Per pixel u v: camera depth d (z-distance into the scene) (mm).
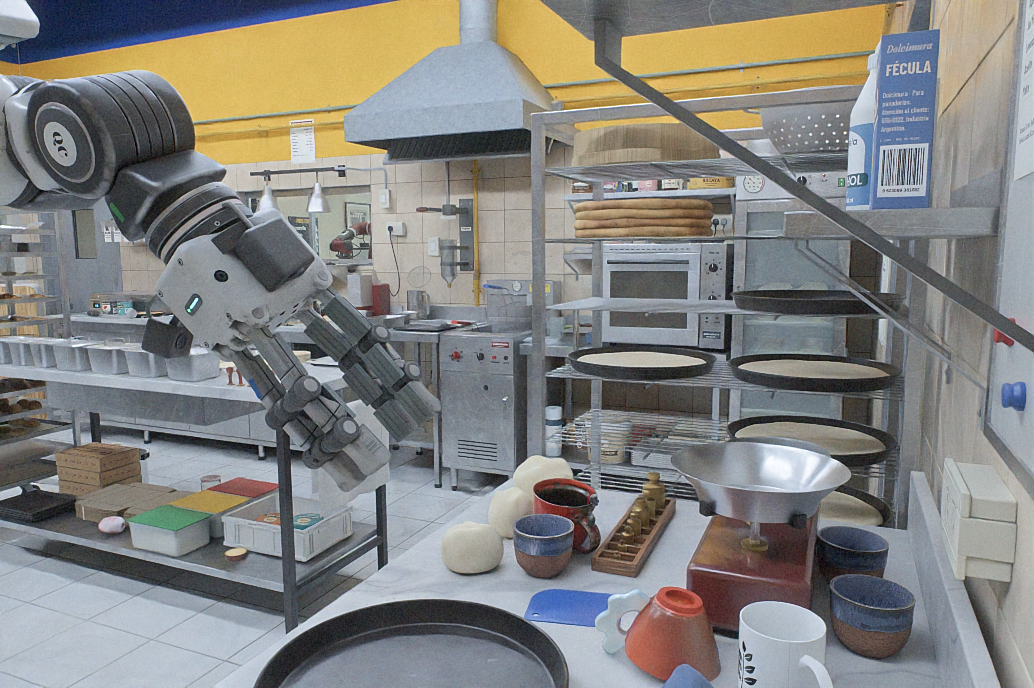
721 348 3507
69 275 6410
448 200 4465
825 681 653
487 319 4552
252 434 4735
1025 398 623
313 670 808
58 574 3122
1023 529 644
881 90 813
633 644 803
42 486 4297
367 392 513
